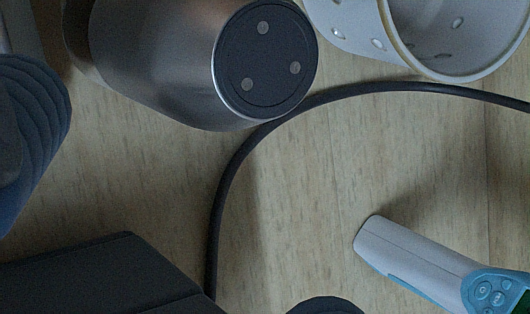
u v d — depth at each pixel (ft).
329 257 1.558
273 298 1.507
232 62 0.801
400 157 1.597
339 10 1.286
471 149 1.707
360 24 1.258
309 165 1.476
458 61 1.331
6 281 1.097
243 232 1.431
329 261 1.561
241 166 1.395
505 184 1.716
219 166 1.370
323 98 1.429
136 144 1.275
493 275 1.309
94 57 1.018
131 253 1.167
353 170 1.537
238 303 1.464
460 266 1.356
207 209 1.378
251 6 0.797
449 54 1.367
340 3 1.271
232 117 0.834
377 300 1.661
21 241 1.207
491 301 1.283
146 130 1.279
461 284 1.330
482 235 1.798
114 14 0.942
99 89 1.218
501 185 1.729
